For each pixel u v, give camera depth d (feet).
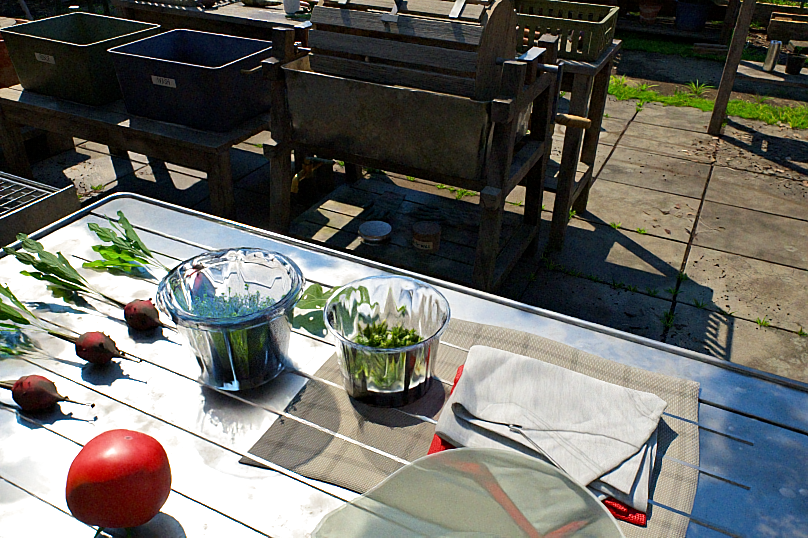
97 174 9.832
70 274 2.120
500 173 6.028
